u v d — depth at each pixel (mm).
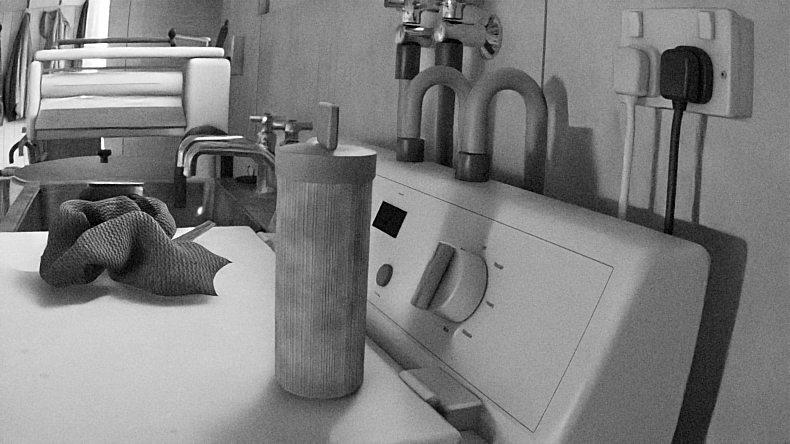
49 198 1225
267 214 1077
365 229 383
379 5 988
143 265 549
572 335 363
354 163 364
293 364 384
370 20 1021
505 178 701
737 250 427
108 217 582
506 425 377
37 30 4070
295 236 371
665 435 380
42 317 464
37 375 367
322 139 380
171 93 1380
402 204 586
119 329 464
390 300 542
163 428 334
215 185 1340
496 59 708
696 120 461
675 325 360
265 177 1252
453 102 707
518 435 366
